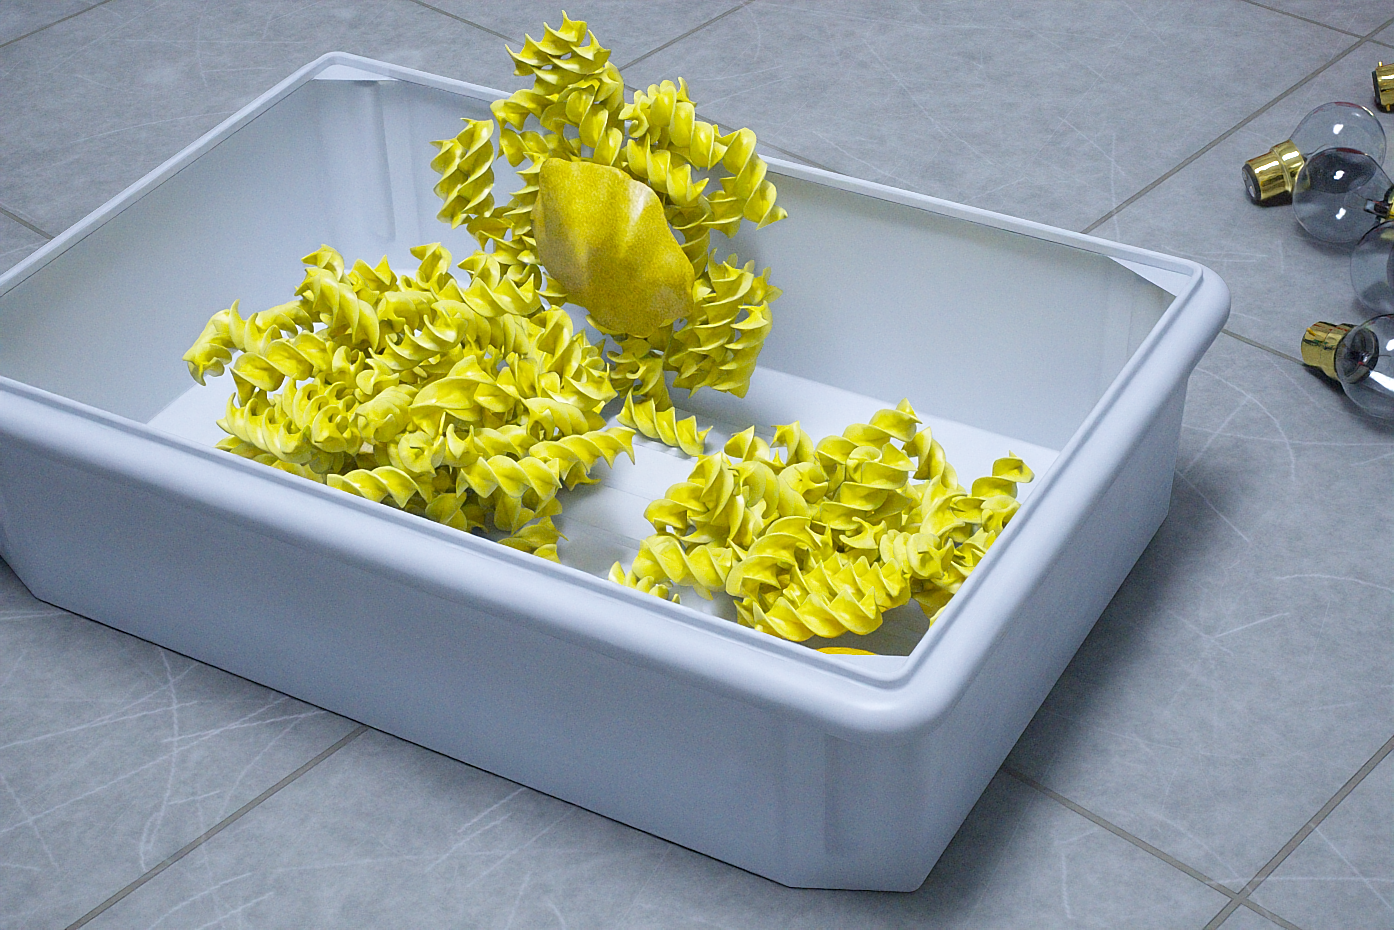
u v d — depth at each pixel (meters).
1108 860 0.873
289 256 1.169
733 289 1.029
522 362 1.004
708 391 1.111
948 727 0.833
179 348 1.113
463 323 0.959
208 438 1.095
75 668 0.976
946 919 0.853
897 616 0.980
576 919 0.859
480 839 0.892
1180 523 1.027
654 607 0.822
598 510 1.043
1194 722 0.929
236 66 1.391
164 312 1.098
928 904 0.859
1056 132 1.298
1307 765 0.908
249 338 0.986
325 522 0.872
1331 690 0.941
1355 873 0.864
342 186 1.180
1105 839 0.881
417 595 0.877
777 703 0.797
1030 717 0.928
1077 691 0.945
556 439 1.061
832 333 1.094
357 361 0.963
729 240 1.096
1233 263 1.188
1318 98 1.318
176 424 1.104
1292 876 0.864
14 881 0.883
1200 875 0.866
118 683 0.968
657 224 1.028
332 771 0.923
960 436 1.077
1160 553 1.011
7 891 0.879
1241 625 0.973
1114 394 0.909
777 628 0.884
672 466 1.066
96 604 0.990
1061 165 1.270
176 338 1.110
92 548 0.967
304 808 0.908
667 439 1.071
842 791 0.837
